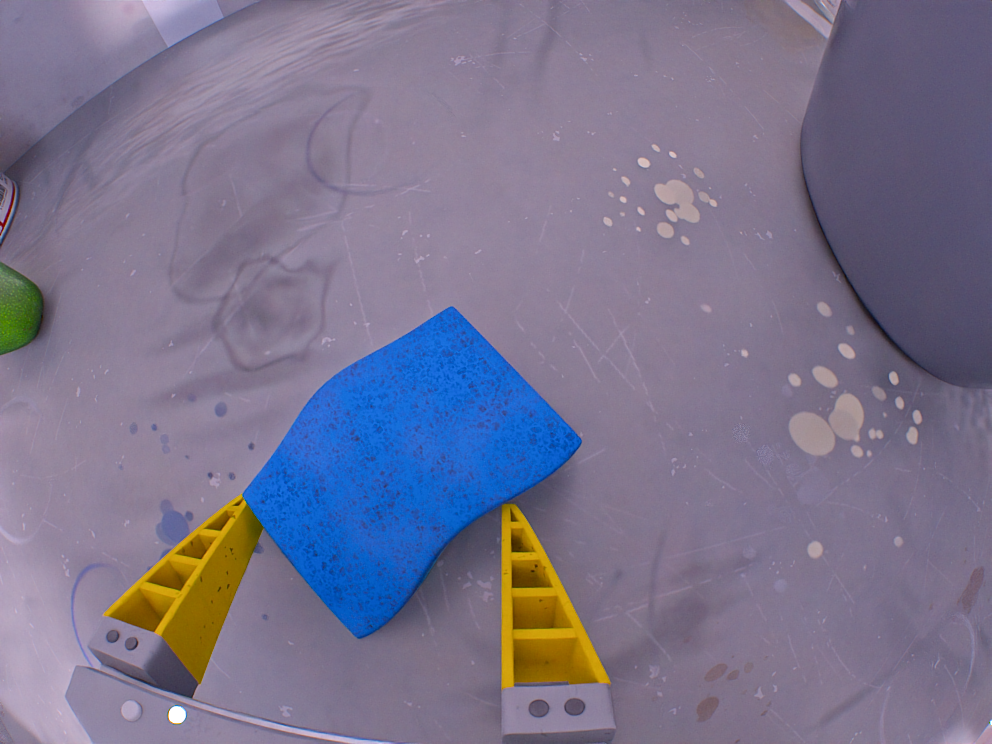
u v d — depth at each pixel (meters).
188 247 0.198
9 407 0.172
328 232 0.201
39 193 0.208
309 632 0.159
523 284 0.197
